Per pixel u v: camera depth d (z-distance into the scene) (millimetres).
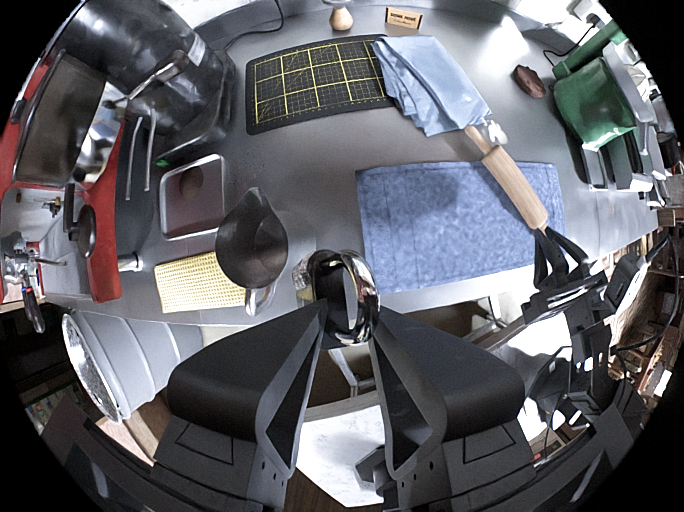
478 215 301
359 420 357
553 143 282
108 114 103
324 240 323
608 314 96
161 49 137
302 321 72
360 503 374
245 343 51
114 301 369
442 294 314
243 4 242
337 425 361
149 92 174
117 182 354
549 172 284
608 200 268
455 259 306
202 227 334
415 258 310
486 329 1047
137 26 82
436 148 305
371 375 1244
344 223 320
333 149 317
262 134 323
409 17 265
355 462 364
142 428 973
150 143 203
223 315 340
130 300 362
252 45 318
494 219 299
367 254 316
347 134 314
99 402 516
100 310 380
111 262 249
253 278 254
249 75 318
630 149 159
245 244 292
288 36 312
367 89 306
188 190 330
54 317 1736
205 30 274
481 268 303
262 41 316
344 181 318
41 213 163
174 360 999
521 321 358
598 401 71
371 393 399
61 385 704
